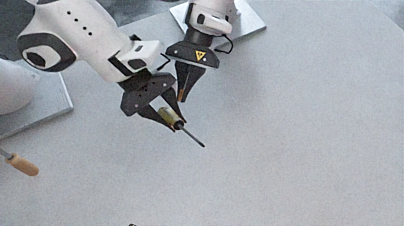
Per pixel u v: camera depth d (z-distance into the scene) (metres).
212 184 0.966
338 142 1.081
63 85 1.093
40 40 0.594
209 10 0.768
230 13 1.297
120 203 0.913
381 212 0.963
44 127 1.020
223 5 0.796
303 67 1.249
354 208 0.963
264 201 0.951
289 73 1.227
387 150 1.081
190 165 0.993
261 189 0.970
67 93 1.086
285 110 1.133
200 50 0.784
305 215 0.939
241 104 1.131
